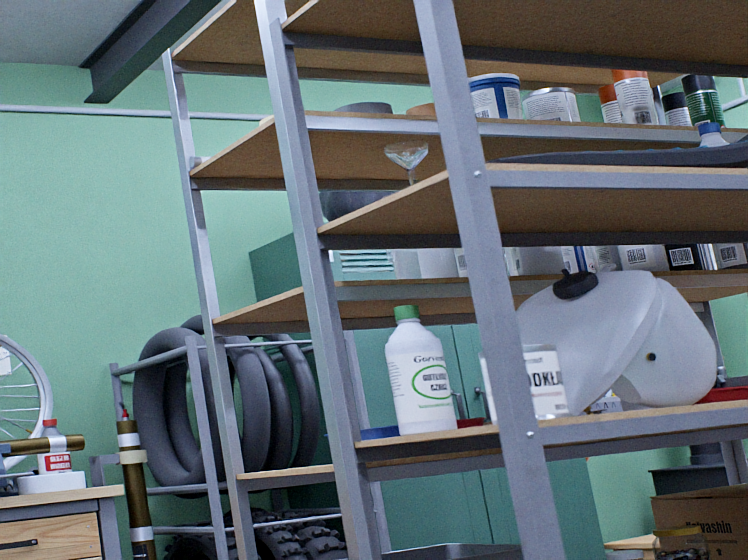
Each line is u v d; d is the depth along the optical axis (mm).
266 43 2078
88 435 3838
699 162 1857
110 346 3943
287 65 2023
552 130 2295
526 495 1533
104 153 4103
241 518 2265
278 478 2334
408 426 1874
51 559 3031
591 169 1721
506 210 1943
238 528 2273
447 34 1659
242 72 2525
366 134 2227
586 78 2894
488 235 1604
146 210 4118
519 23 2138
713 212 2167
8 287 3844
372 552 1869
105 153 4104
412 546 3688
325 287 1949
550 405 1660
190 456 3784
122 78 3906
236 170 2395
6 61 4023
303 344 3567
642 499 4732
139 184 4130
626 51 2362
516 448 1546
